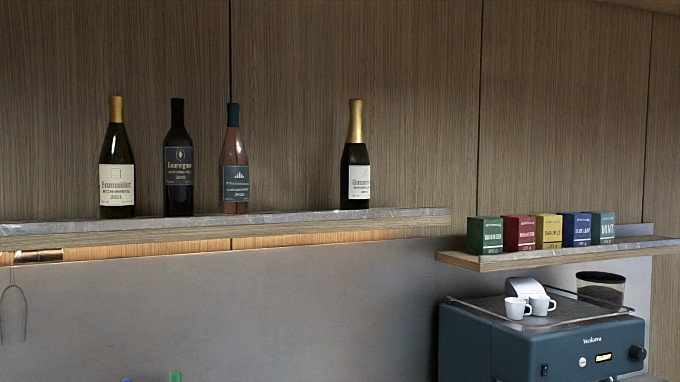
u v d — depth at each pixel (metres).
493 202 2.017
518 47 2.023
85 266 1.410
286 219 1.333
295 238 1.675
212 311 1.563
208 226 1.253
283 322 1.663
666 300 2.497
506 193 2.042
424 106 1.856
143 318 1.481
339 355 1.756
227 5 1.540
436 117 1.880
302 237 1.685
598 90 2.223
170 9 1.474
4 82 1.319
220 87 1.545
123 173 1.285
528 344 1.525
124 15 1.425
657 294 2.467
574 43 2.147
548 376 1.553
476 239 1.820
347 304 1.758
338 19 1.694
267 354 1.646
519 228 1.855
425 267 1.885
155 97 1.470
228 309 1.584
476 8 1.926
